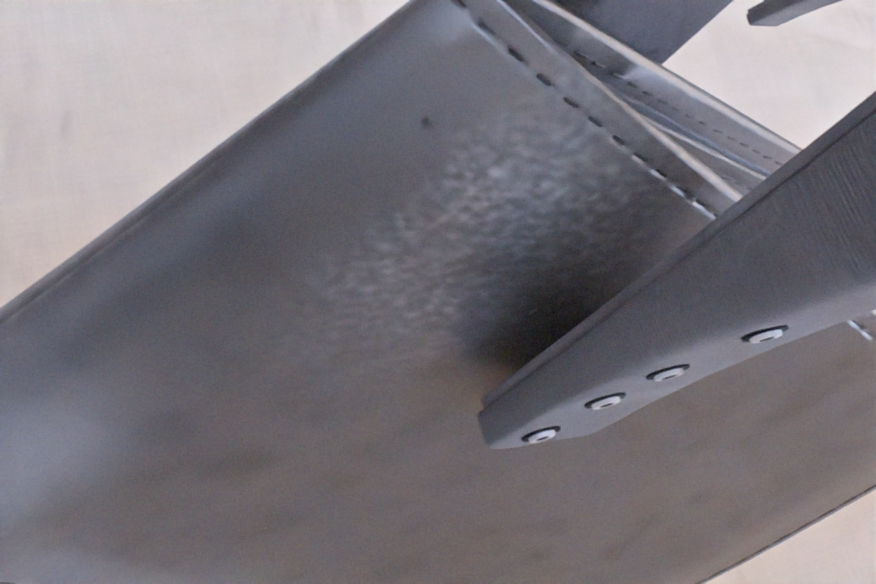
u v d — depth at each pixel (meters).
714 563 0.162
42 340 0.097
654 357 0.089
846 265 0.074
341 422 0.111
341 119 0.086
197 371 0.100
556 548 0.145
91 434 0.104
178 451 0.108
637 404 0.106
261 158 0.088
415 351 0.104
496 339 0.106
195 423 0.105
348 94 0.085
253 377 0.102
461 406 0.113
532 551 0.145
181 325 0.096
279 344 0.099
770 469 0.142
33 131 0.607
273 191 0.089
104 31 0.648
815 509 0.156
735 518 0.150
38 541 0.116
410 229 0.093
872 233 0.073
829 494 0.153
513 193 0.093
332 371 0.104
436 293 0.099
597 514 0.140
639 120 0.091
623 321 0.092
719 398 0.125
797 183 0.078
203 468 0.112
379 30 0.084
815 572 0.649
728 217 0.084
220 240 0.091
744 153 0.127
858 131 0.074
